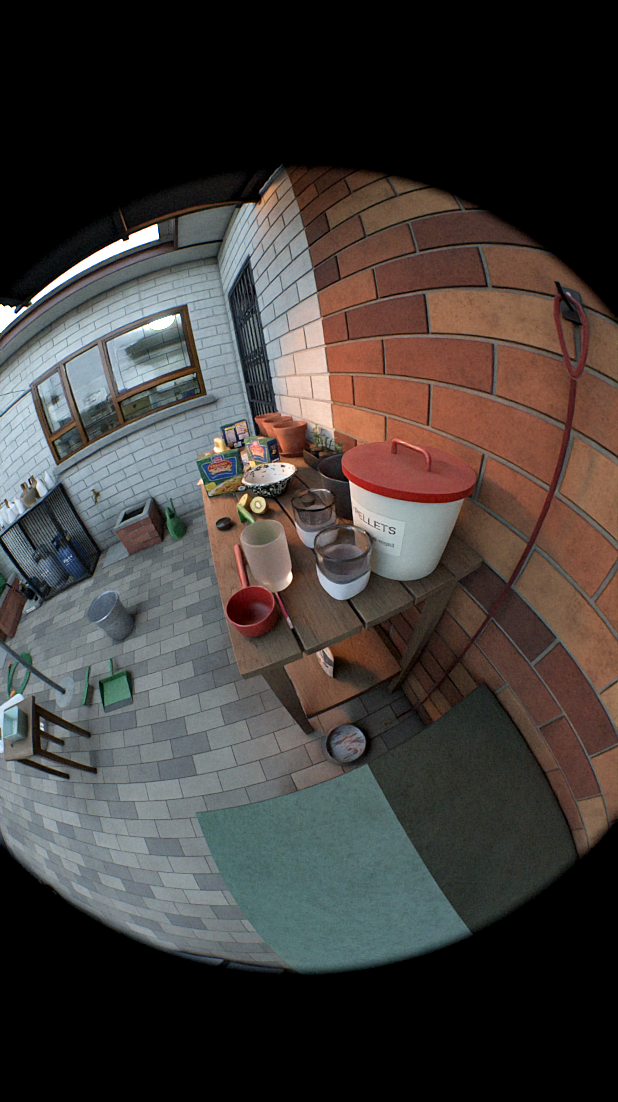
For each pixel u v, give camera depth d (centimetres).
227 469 69.6
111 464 185.2
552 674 28.7
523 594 34.9
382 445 41.2
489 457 33.3
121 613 138.0
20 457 123.8
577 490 18.9
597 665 18.0
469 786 23.8
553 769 23.1
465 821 18.1
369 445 41.6
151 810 66.5
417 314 27.9
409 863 13.8
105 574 198.7
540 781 22.6
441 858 13.0
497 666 44.8
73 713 100.9
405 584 41.6
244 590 39.7
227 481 72.3
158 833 57.5
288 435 84.4
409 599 39.1
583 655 21.4
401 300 28.0
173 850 51.6
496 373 23.2
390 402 50.5
